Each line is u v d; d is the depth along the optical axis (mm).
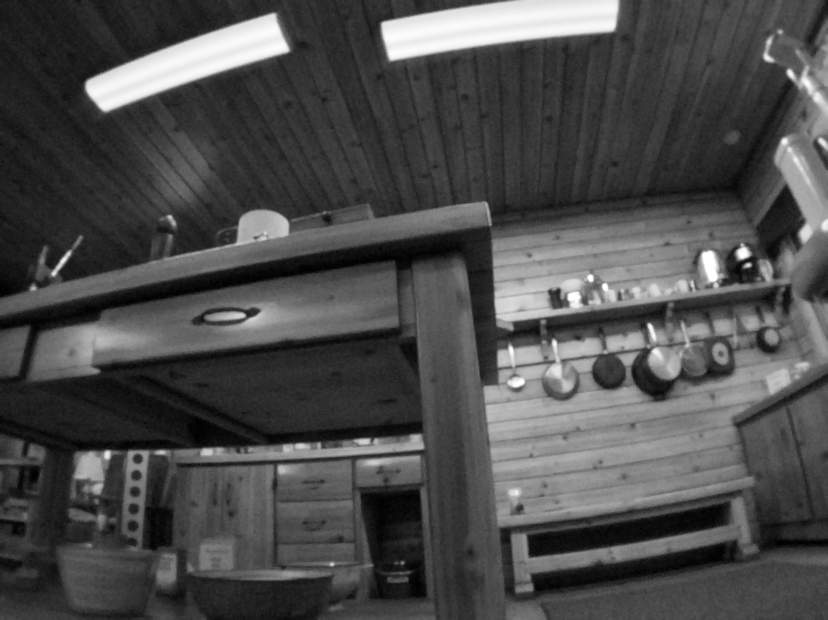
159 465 3243
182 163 3031
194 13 2067
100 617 807
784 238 2852
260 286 840
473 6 2165
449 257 802
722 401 2908
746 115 2793
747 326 3050
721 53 2359
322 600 795
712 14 2129
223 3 2044
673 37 2294
